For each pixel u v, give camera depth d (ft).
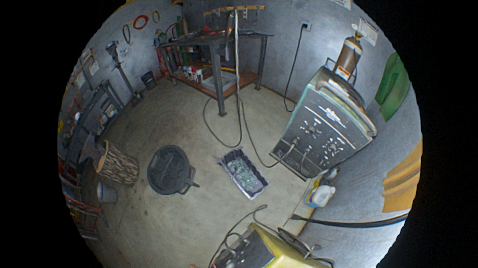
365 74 1.381
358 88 1.971
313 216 2.374
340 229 1.111
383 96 0.785
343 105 0.978
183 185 2.533
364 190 1.129
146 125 4.055
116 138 3.711
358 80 1.784
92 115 2.409
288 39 2.617
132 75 4.165
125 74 3.608
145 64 4.495
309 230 2.020
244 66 5.010
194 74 3.791
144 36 2.739
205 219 2.543
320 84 0.915
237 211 2.693
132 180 2.677
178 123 4.060
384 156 0.840
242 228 2.459
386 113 0.819
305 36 2.101
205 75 4.290
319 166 1.916
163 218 2.399
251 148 3.596
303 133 1.732
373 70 0.969
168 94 5.089
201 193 2.895
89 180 2.072
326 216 1.856
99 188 1.667
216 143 3.660
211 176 3.145
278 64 3.809
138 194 2.629
